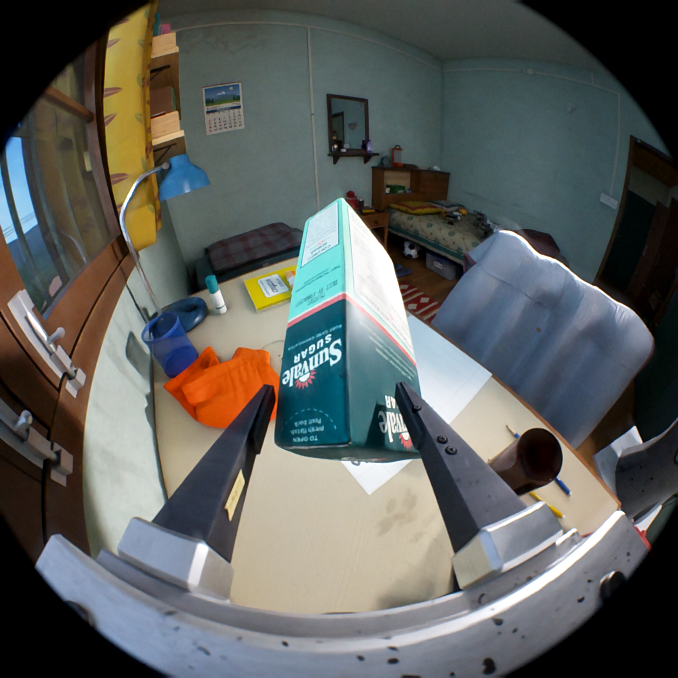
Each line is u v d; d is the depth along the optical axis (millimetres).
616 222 882
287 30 719
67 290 158
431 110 1818
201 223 1554
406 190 2332
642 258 1346
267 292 570
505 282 453
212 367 362
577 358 350
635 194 1216
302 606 134
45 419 80
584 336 322
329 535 205
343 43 964
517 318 443
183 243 1556
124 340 319
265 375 364
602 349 280
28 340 80
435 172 2243
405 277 2110
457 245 1656
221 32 528
